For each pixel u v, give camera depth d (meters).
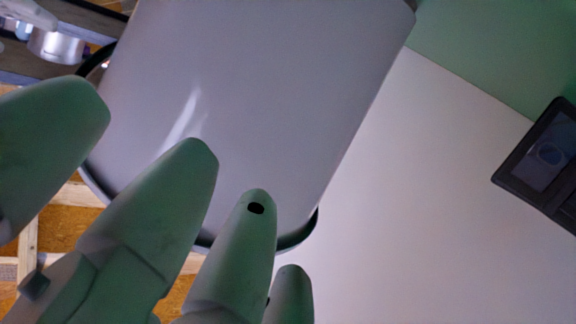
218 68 0.217
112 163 0.248
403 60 0.803
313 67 0.227
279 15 0.208
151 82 0.229
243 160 0.242
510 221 0.580
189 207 0.051
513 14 0.150
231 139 0.233
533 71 0.230
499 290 0.572
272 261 0.066
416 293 0.687
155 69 0.227
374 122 0.837
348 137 0.295
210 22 0.211
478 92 0.659
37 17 0.229
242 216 0.068
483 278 0.597
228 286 0.054
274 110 0.232
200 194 0.055
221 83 0.220
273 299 0.073
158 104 0.229
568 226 0.271
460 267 0.631
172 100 0.226
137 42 0.236
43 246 1.775
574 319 0.479
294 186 0.275
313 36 0.217
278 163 0.253
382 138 0.812
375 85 0.277
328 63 0.229
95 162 0.257
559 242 0.517
